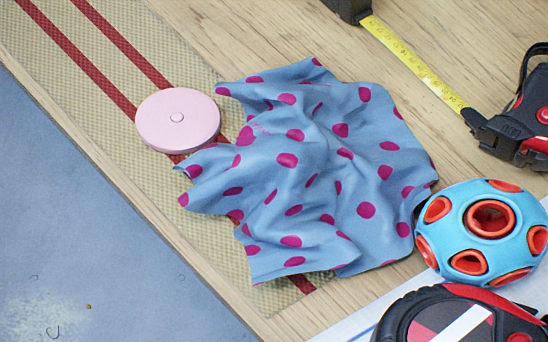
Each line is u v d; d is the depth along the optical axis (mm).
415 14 831
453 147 792
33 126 1744
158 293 1643
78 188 1705
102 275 1655
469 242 697
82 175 1712
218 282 763
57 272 1659
